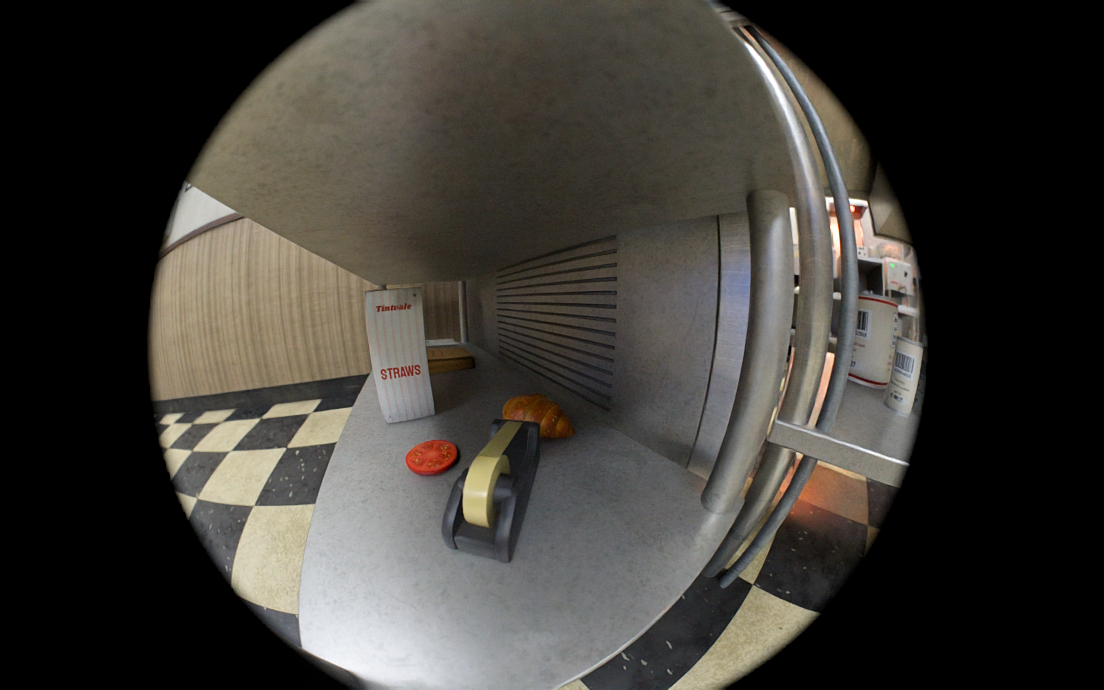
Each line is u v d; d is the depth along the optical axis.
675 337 0.265
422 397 0.367
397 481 0.219
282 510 0.273
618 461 0.263
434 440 0.299
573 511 0.193
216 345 0.504
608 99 0.065
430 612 0.088
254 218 0.090
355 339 0.961
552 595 0.111
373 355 0.315
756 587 0.153
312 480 0.404
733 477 0.147
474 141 0.097
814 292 0.131
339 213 0.148
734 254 0.185
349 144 0.072
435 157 0.107
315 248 0.220
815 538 0.161
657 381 0.295
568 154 0.114
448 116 0.074
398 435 0.312
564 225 0.262
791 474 0.363
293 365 0.798
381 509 0.175
